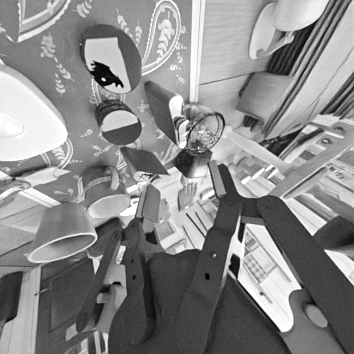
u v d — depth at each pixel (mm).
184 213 2205
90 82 183
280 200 63
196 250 70
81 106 196
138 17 164
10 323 1425
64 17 138
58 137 178
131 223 105
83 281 1649
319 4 186
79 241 318
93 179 253
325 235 392
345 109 467
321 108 432
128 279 73
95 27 122
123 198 299
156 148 331
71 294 1571
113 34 130
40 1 125
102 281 87
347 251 269
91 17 146
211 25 209
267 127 387
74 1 134
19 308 1500
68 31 145
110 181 255
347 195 2309
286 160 716
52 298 1556
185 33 199
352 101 436
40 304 1517
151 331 55
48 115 158
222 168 100
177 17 182
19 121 148
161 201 534
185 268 67
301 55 268
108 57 140
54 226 252
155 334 56
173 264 71
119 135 206
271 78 281
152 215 119
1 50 132
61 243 303
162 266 73
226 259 56
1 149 157
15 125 149
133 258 80
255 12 228
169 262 73
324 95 370
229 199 75
